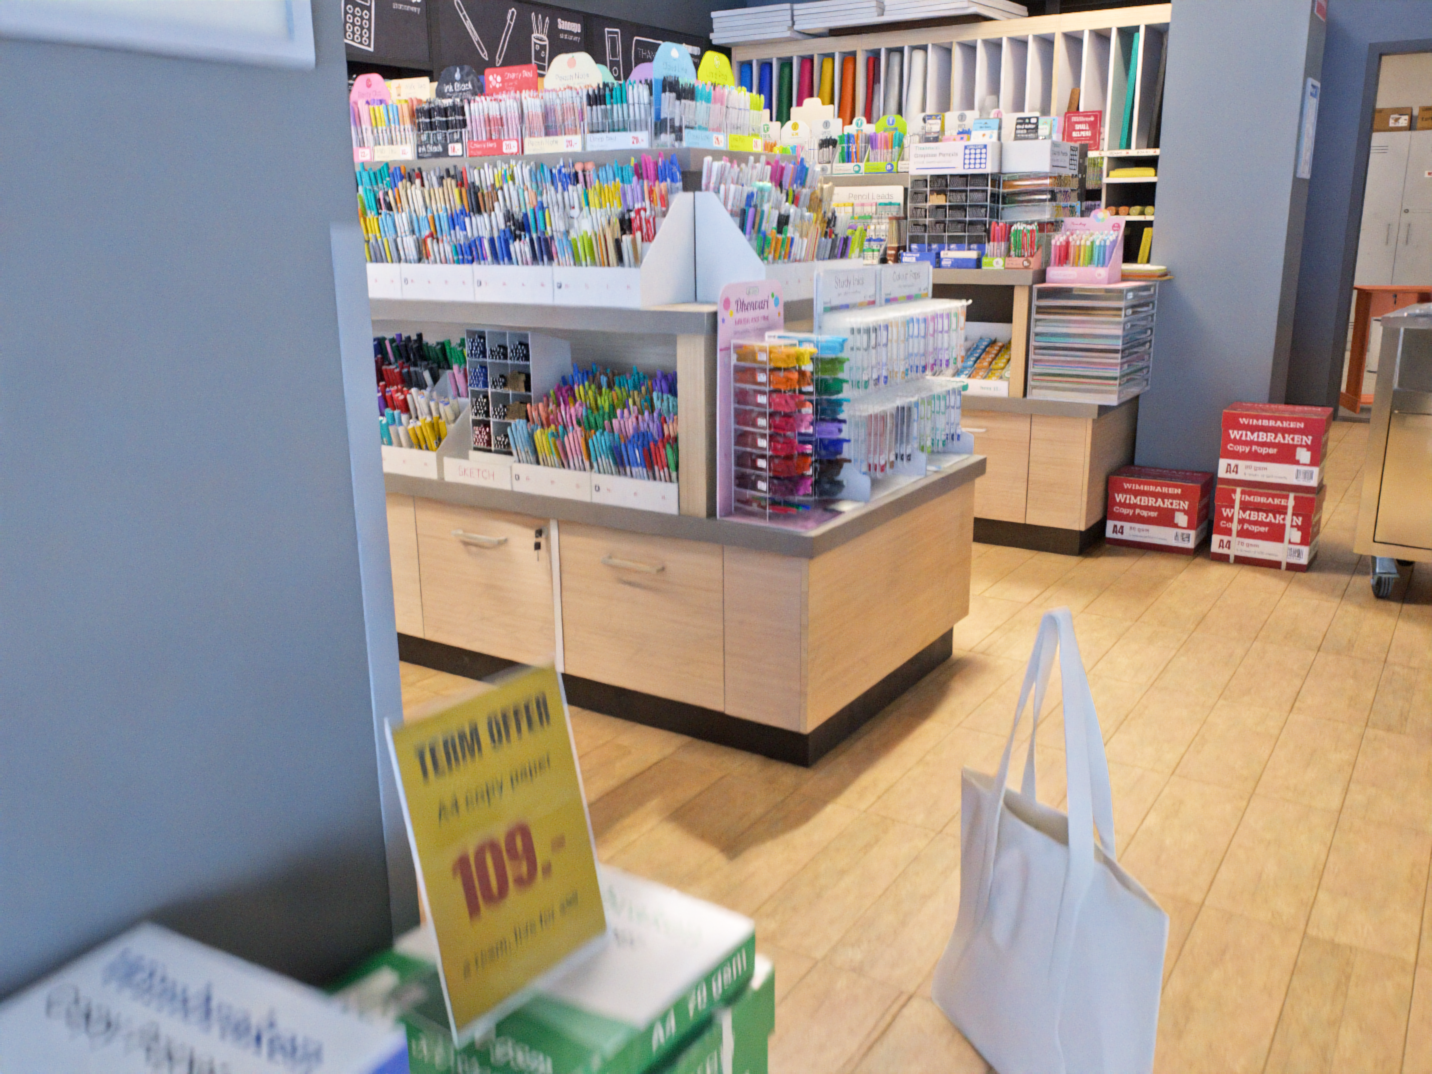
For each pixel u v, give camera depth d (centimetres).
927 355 305.8
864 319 272.2
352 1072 60.5
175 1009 65.5
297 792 84.6
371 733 89.7
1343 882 223.3
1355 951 202.5
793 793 259.9
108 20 65.2
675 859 233.6
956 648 345.9
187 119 71.1
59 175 65.3
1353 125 676.5
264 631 80.5
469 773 81.4
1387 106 1051.8
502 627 307.5
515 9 625.5
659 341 318.6
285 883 84.8
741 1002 90.7
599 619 288.9
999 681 321.1
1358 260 1050.9
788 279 278.7
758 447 258.1
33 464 66.2
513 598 303.1
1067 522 434.0
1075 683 161.0
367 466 85.8
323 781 86.5
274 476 79.5
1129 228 716.4
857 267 289.0
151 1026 64.2
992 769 270.2
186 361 73.1
